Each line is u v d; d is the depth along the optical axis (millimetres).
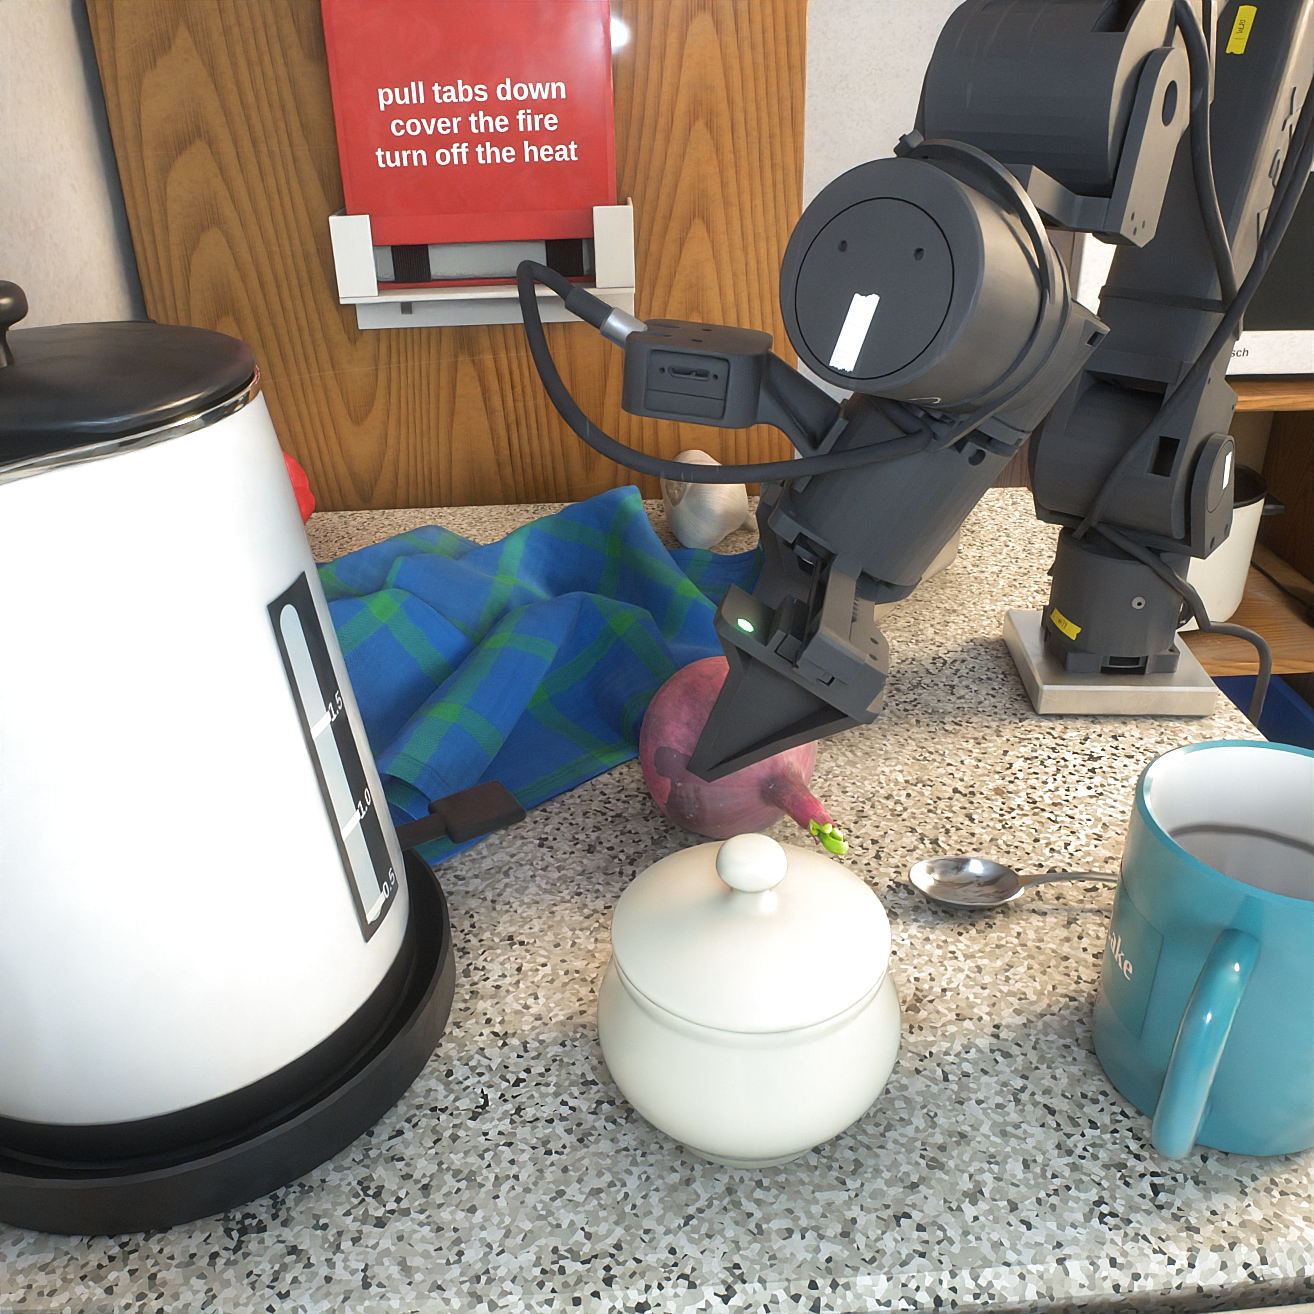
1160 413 465
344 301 737
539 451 840
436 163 707
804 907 318
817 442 401
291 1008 322
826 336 320
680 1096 302
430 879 416
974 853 458
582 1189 326
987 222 296
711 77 730
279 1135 318
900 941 414
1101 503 494
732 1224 315
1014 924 420
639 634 562
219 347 300
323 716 322
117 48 705
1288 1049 303
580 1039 376
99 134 735
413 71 682
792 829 475
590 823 482
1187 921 304
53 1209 306
